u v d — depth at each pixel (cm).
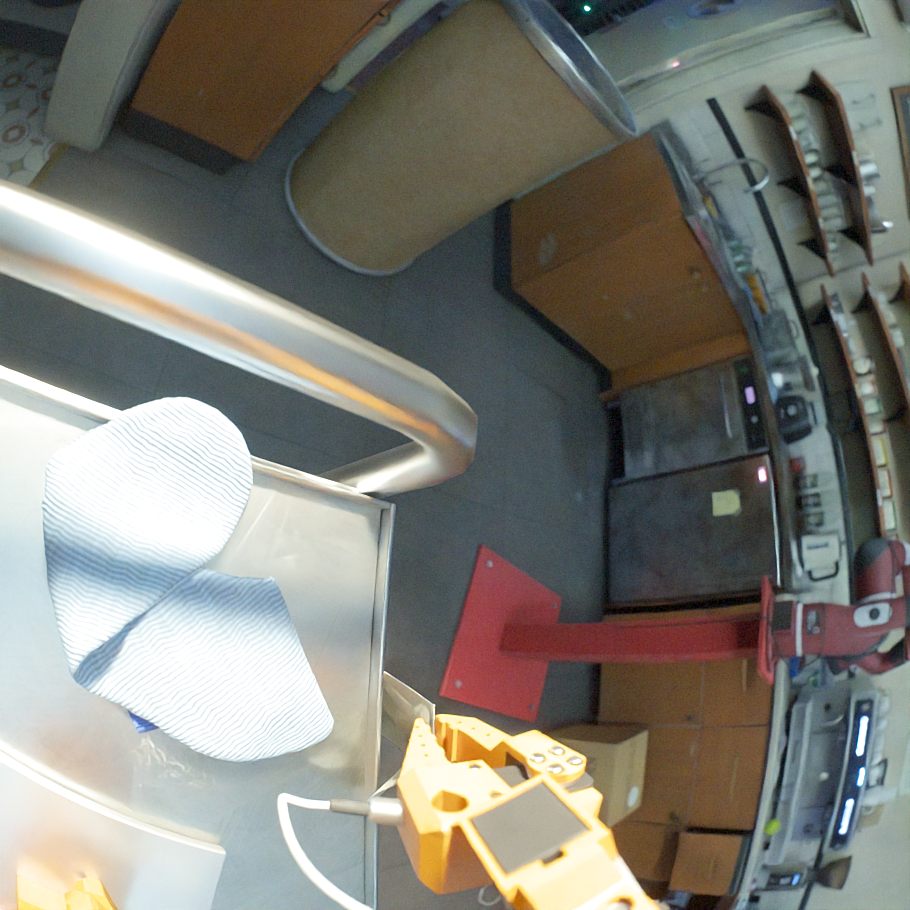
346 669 24.0
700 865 115.5
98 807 11.7
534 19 69.9
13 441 13.6
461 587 149.4
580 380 235.8
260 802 18.1
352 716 23.5
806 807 122.7
